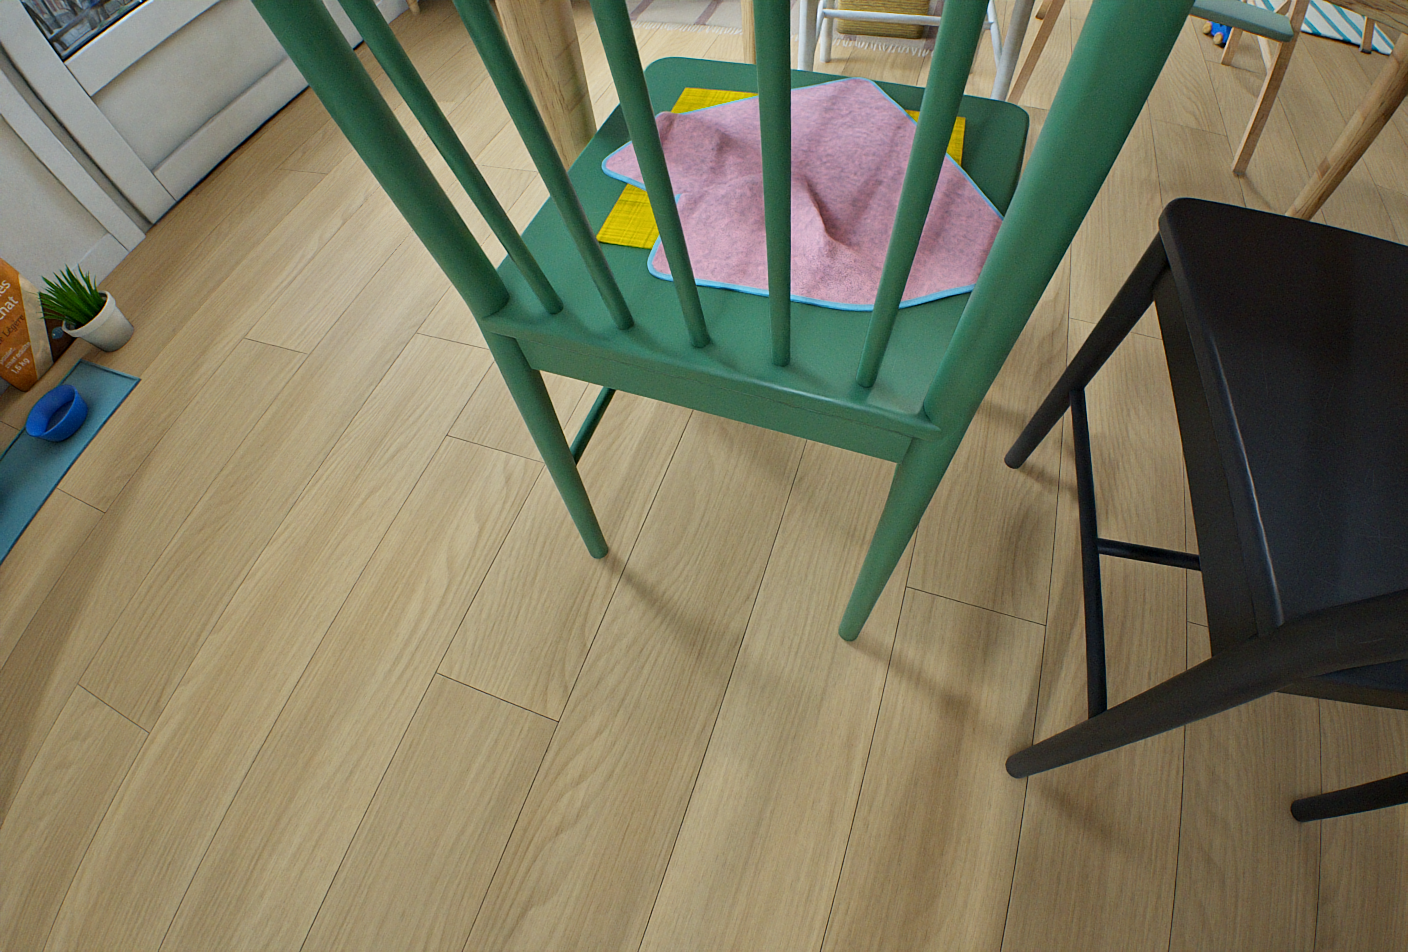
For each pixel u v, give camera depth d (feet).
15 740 2.504
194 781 2.404
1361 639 0.839
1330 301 1.411
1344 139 2.929
